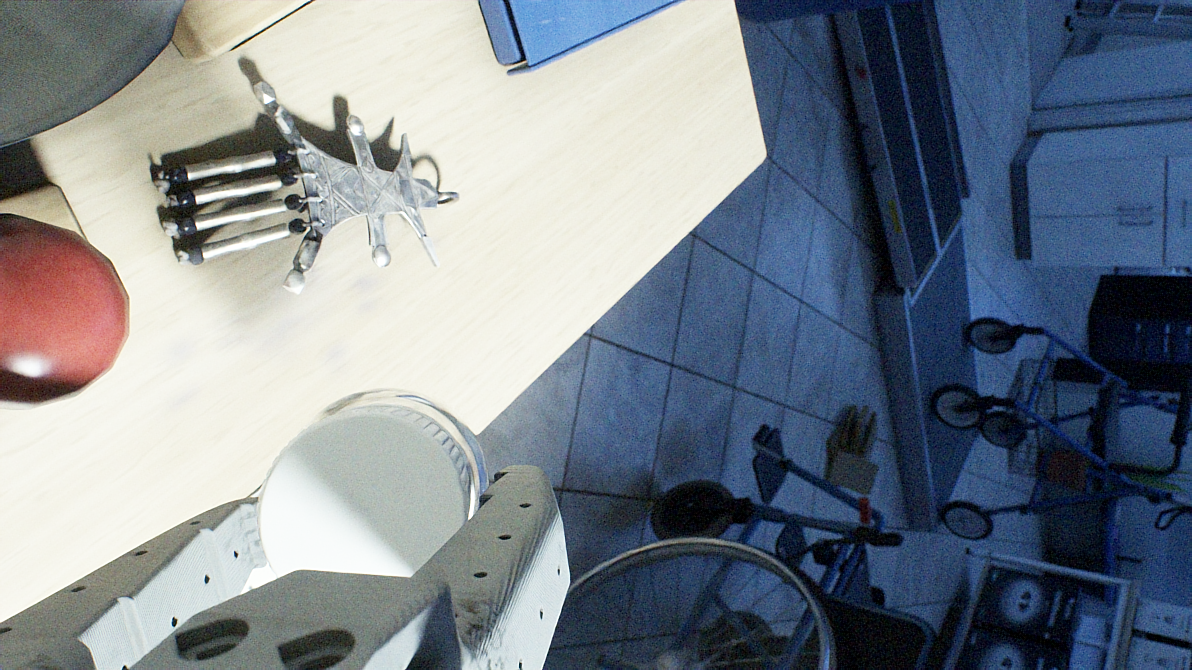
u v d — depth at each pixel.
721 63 0.396
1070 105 4.588
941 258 3.175
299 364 0.232
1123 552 5.791
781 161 2.329
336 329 0.240
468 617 0.090
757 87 2.192
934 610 3.850
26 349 0.120
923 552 3.651
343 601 0.073
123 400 0.196
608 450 1.788
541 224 0.305
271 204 0.210
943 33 3.374
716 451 2.155
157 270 0.200
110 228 0.191
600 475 1.772
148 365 0.200
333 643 0.067
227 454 0.217
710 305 2.080
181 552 0.118
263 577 0.226
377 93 0.246
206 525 0.125
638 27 0.343
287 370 0.229
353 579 0.079
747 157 0.422
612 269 0.341
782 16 2.043
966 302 3.492
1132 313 6.644
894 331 2.967
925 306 3.062
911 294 2.903
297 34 0.224
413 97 0.256
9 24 0.135
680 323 1.977
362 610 0.070
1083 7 5.455
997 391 4.521
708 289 2.067
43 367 0.123
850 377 2.842
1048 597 3.900
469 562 0.103
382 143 0.248
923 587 3.687
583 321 0.328
